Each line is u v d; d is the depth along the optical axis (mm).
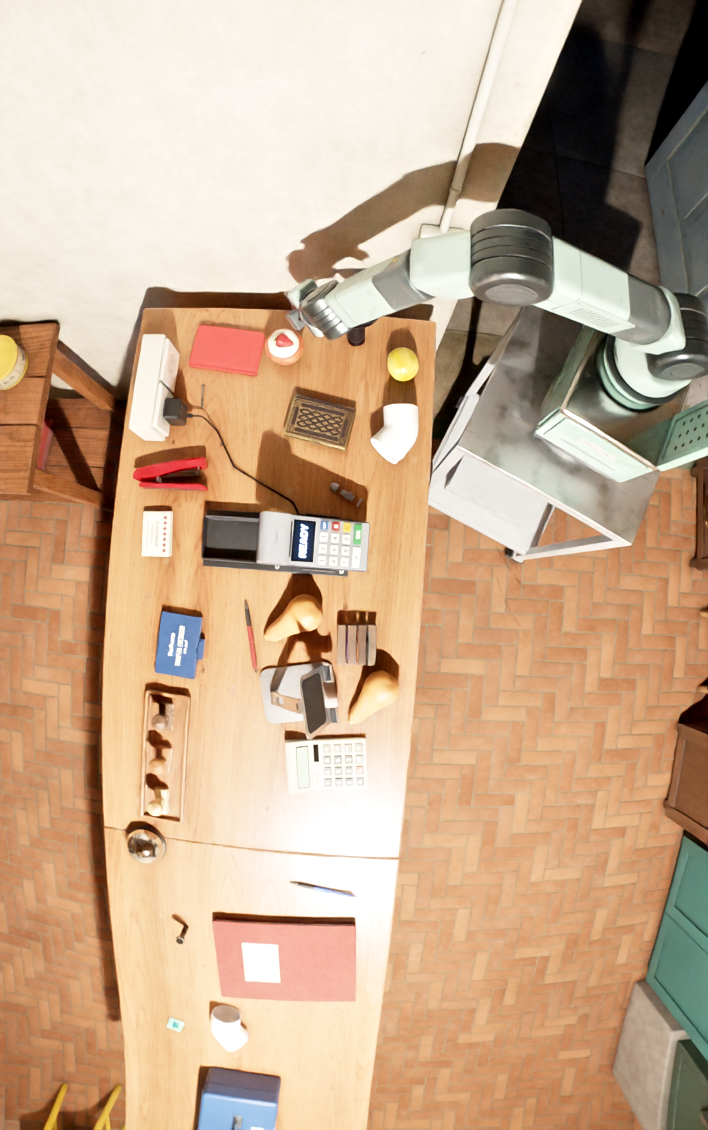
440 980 1981
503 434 1184
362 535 1072
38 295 1190
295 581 1139
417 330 1173
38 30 480
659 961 1866
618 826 2036
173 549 1136
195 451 1147
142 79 564
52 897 1958
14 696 2004
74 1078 1902
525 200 2166
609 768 2047
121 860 1096
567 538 2091
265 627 1133
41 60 517
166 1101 1056
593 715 2057
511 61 517
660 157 2018
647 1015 1824
